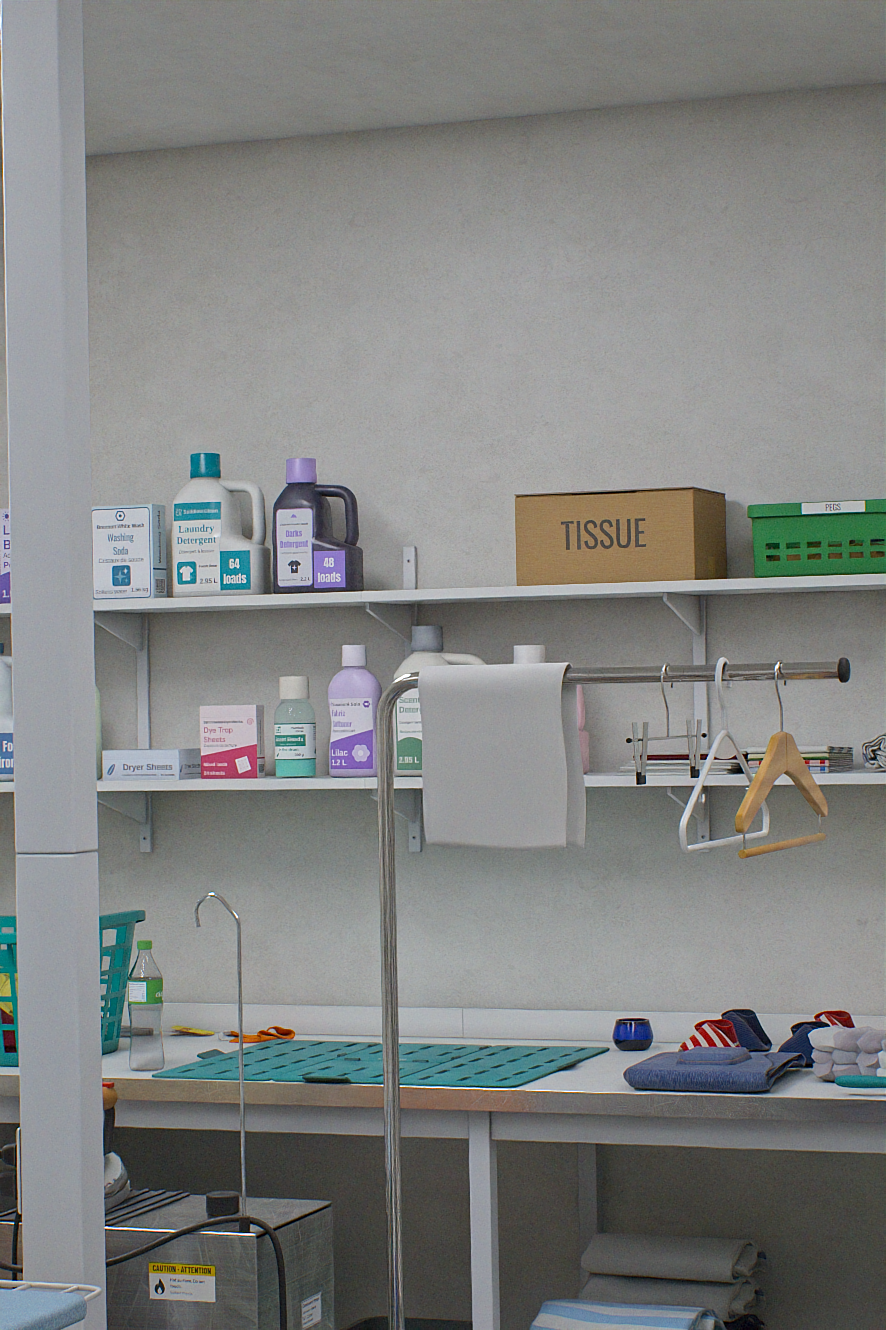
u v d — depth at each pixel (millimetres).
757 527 5610
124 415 6362
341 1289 6176
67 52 3933
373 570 6160
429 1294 6108
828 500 5826
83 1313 3581
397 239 6145
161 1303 4033
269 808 6239
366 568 6165
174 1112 5537
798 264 5849
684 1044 5536
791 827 5848
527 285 6046
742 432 5887
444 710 3906
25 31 3931
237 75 5607
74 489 3922
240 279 6269
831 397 5825
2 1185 3957
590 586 5702
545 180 6033
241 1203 4232
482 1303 5314
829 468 5825
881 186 5793
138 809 6290
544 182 6034
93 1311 3918
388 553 6148
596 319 5994
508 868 6053
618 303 5978
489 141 6076
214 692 6284
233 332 6274
